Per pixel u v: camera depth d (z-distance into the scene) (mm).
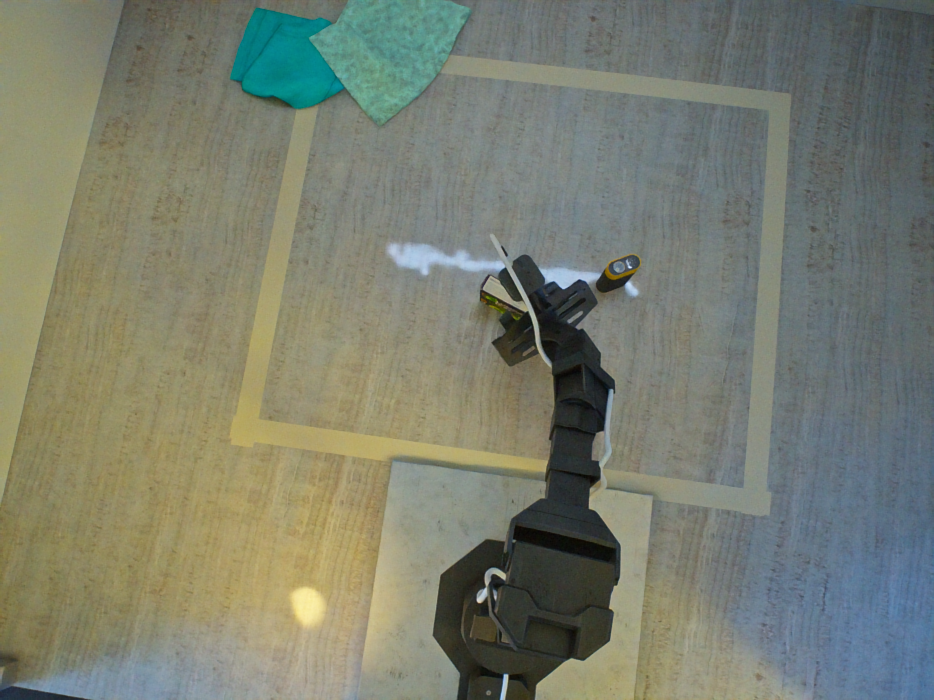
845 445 1023
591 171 1096
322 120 1113
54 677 970
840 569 993
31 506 1011
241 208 1088
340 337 1053
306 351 1049
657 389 1038
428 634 967
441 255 1074
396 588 978
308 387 1040
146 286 1067
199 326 1056
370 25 1134
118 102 1120
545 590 567
